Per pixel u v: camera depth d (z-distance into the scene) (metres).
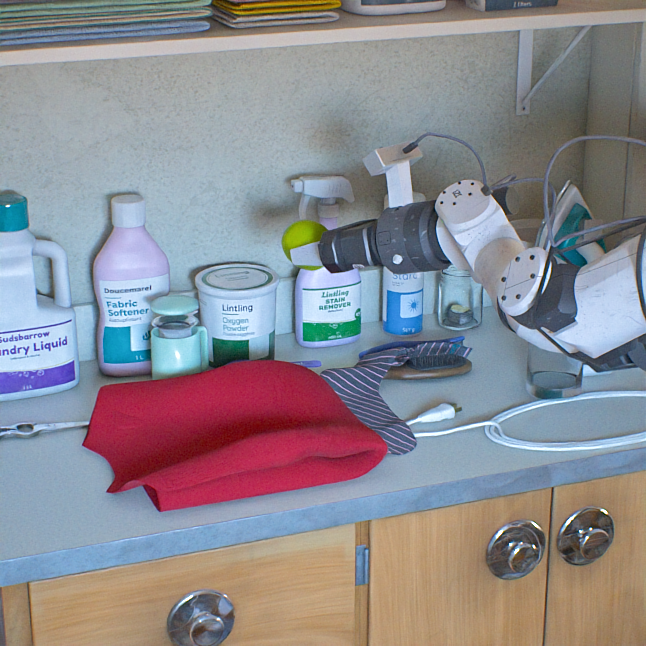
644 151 2.402
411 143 1.902
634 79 2.367
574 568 2.097
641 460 2.040
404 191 1.908
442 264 1.888
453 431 2.079
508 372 2.282
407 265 1.896
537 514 2.043
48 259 2.270
